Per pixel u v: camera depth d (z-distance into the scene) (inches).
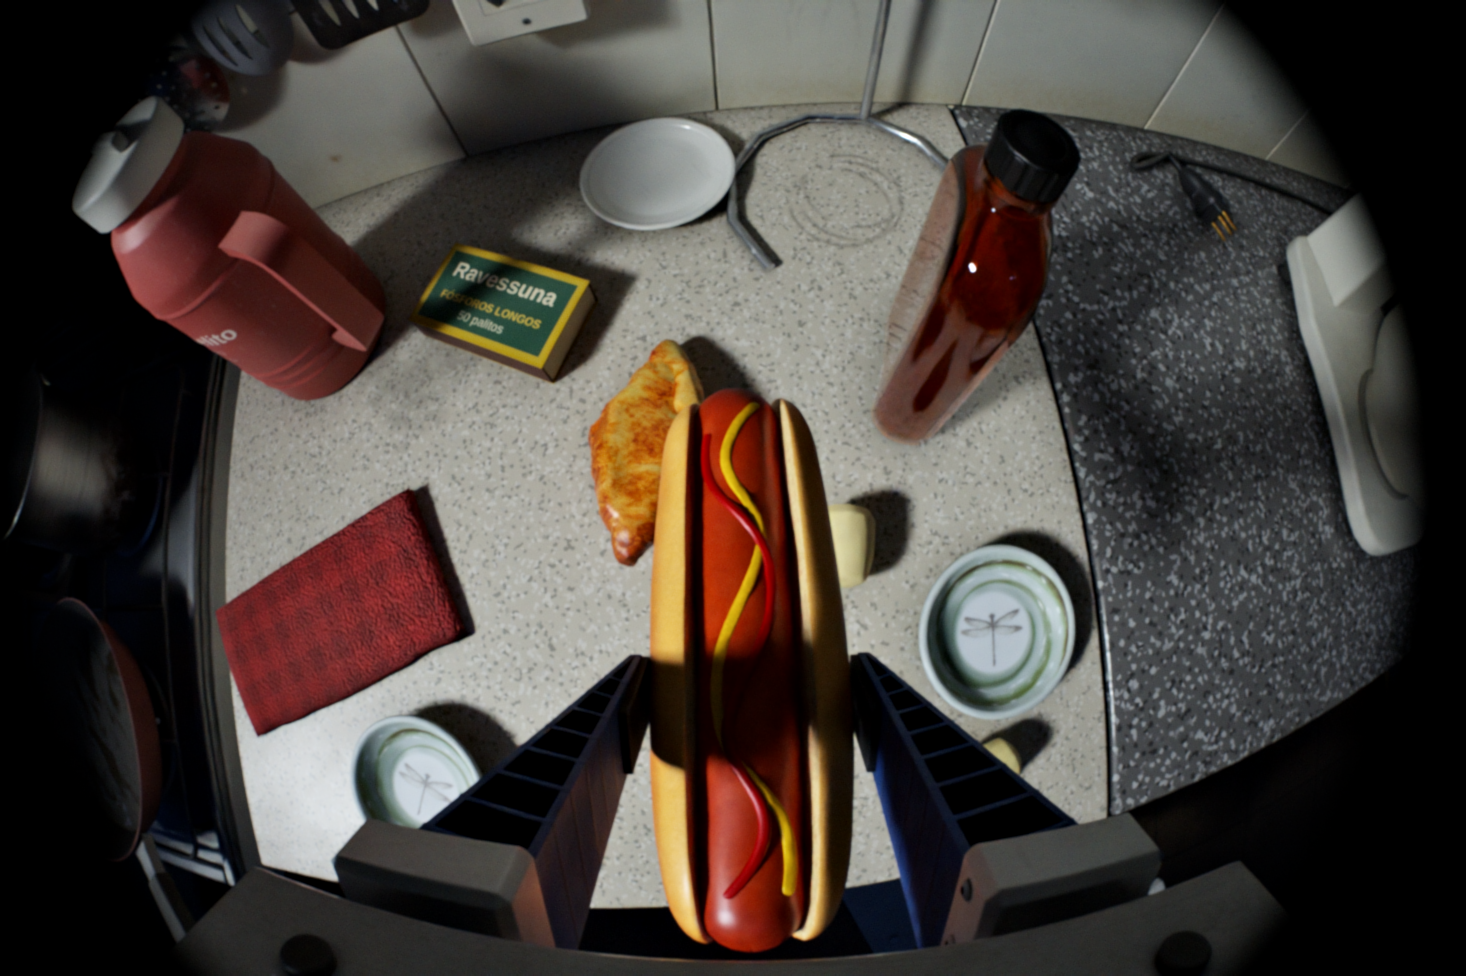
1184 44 11.72
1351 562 12.84
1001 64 14.47
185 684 15.34
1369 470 12.17
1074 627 12.41
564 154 16.68
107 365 17.88
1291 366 14.30
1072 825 2.66
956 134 16.29
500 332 14.36
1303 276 13.76
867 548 12.86
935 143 16.22
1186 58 12.32
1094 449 14.13
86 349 16.29
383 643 13.75
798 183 16.02
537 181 16.51
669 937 41.96
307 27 9.10
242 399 15.72
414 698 13.71
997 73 14.89
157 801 12.66
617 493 12.43
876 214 15.71
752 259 15.55
